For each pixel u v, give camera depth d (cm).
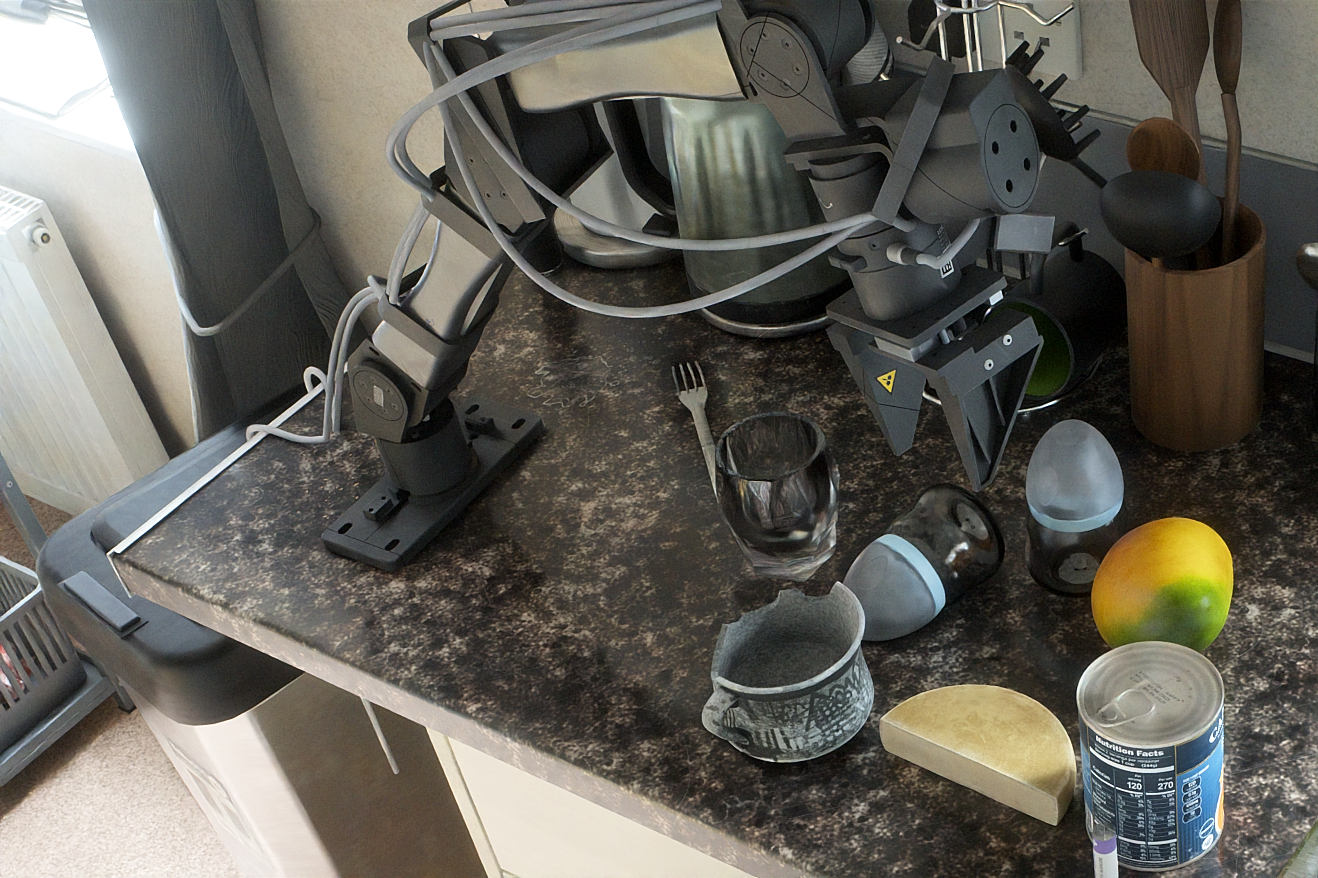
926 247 119.2
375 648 148.9
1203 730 120.6
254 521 159.7
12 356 266.5
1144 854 127.5
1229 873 127.9
